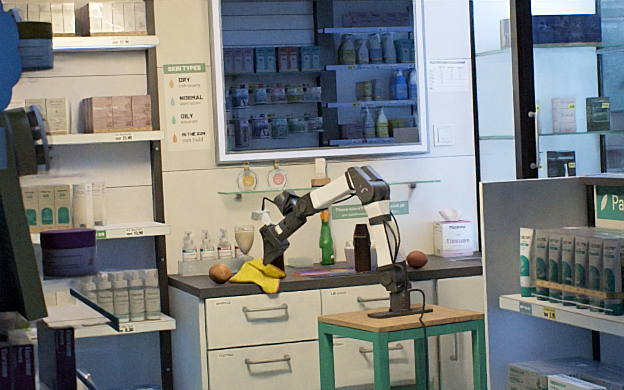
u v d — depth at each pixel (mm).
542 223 3379
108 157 4621
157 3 4663
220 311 4254
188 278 4557
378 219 4060
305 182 4848
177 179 4699
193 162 4716
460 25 5028
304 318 4343
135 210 4654
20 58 1390
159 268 4640
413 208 4984
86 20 4447
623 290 2905
